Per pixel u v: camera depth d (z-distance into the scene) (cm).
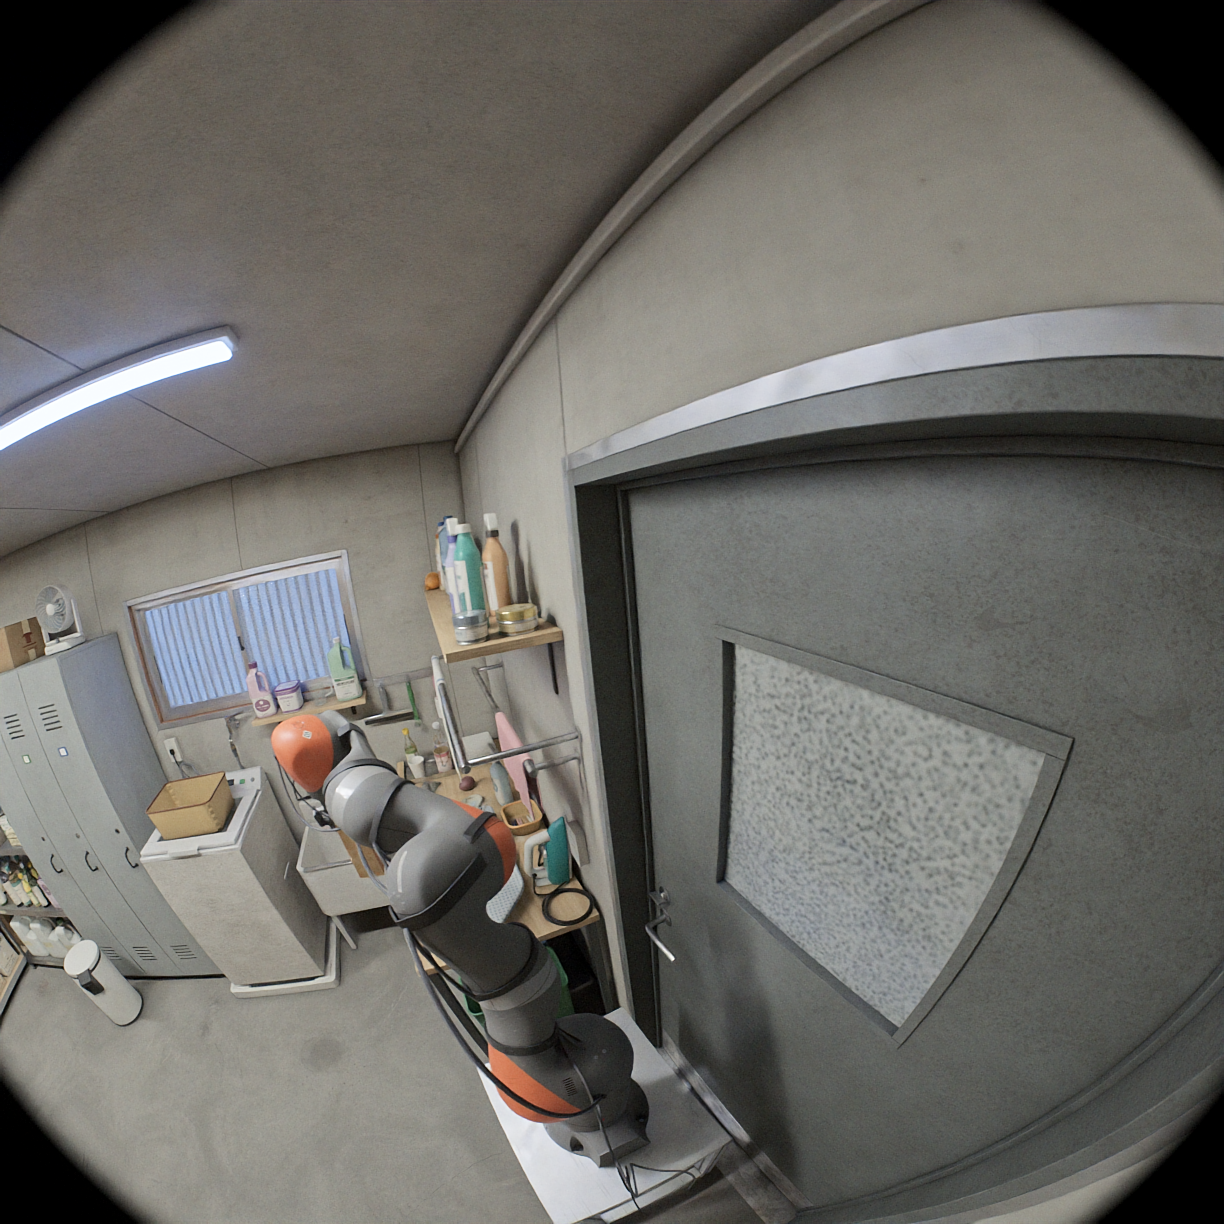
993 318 14.1
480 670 161.1
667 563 65.5
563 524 77.6
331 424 117.1
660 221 34.7
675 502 60.3
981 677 26.8
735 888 66.2
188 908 104.5
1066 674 20.2
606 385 53.6
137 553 121.7
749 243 26.7
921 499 29.0
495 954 46.9
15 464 33.4
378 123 18.9
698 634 61.8
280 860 148.2
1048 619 21.2
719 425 36.2
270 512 152.5
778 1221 44.6
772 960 56.1
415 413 129.4
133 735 121.2
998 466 22.4
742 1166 68.3
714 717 61.8
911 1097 28.4
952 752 30.9
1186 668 11.7
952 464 25.7
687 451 41.2
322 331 58.7
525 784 96.0
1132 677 15.5
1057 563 19.9
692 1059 96.8
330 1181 47.8
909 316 18.5
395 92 15.7
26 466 37.8
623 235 41.1
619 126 25.7
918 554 30.4
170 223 17.3
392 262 45.0
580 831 108.1
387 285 50.9
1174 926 9.1
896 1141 27.9
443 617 112.5
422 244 42.7
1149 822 13.4
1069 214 7.2
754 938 60.1
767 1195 55.3
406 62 12.6
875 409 22.6
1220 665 9.3
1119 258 6.2
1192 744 11.0
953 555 27.5
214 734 153.7
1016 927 22.4
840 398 24.7
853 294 21.2
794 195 21.1
